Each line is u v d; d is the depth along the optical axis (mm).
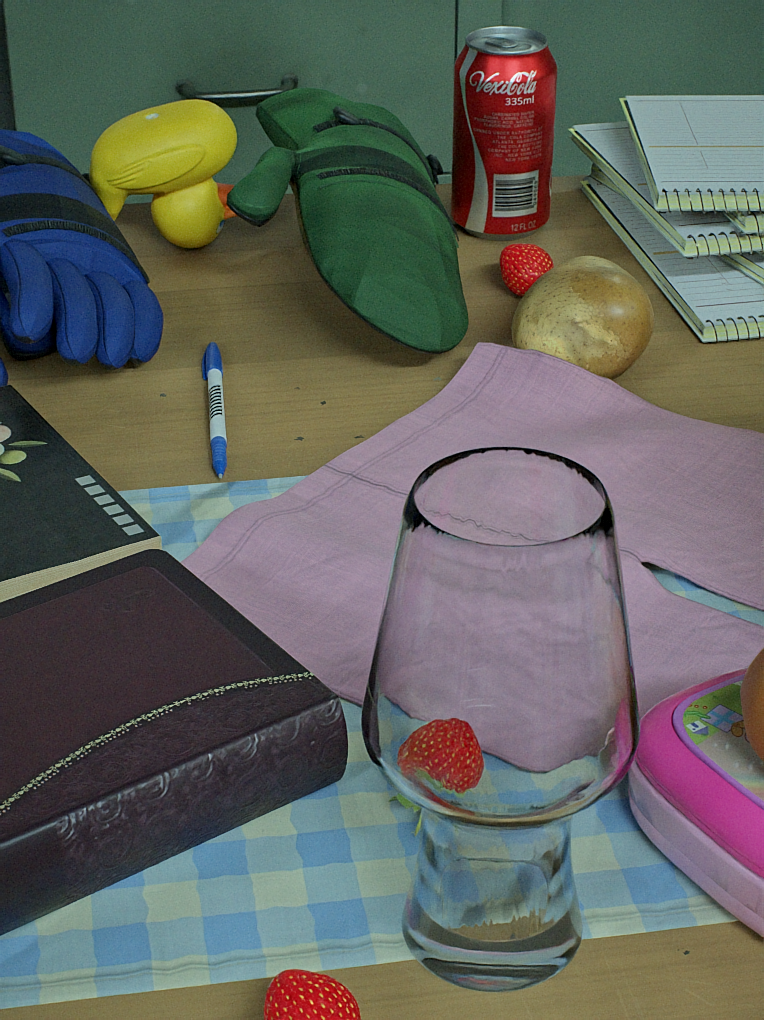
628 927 689
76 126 2346
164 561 815
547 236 1215
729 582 872
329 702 733
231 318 1115
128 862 698
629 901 700
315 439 993
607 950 680
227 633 770
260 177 1055
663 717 721
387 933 686
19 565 859
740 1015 654
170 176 1140
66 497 911
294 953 678
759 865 667
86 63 2308
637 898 701
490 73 1149
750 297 1114
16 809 679
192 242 1182
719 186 1093
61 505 904
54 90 2318
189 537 911
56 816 676
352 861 718
